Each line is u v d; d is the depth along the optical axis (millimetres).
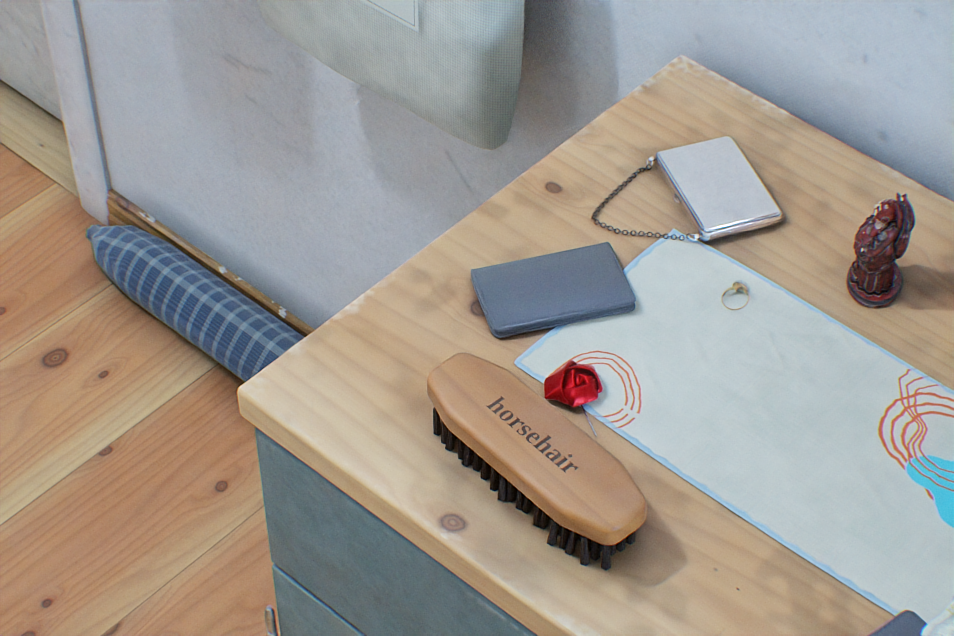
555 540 1269
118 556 2187
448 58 1675
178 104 2269
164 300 2368
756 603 1239
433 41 1678
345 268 2211
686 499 1295
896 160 1535
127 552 2191
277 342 2294
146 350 2396
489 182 1928
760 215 1457
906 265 1440
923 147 1508
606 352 1382
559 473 1254
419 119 1951
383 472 1311
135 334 2414
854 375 1367
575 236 1462
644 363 1375
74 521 2221
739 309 1410
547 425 1281
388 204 2076
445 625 1343
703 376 1367
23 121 2667
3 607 2142
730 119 1550
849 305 1413
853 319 1404
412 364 1377
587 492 1243
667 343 1388
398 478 1308
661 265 1440
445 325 1402
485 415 1287
